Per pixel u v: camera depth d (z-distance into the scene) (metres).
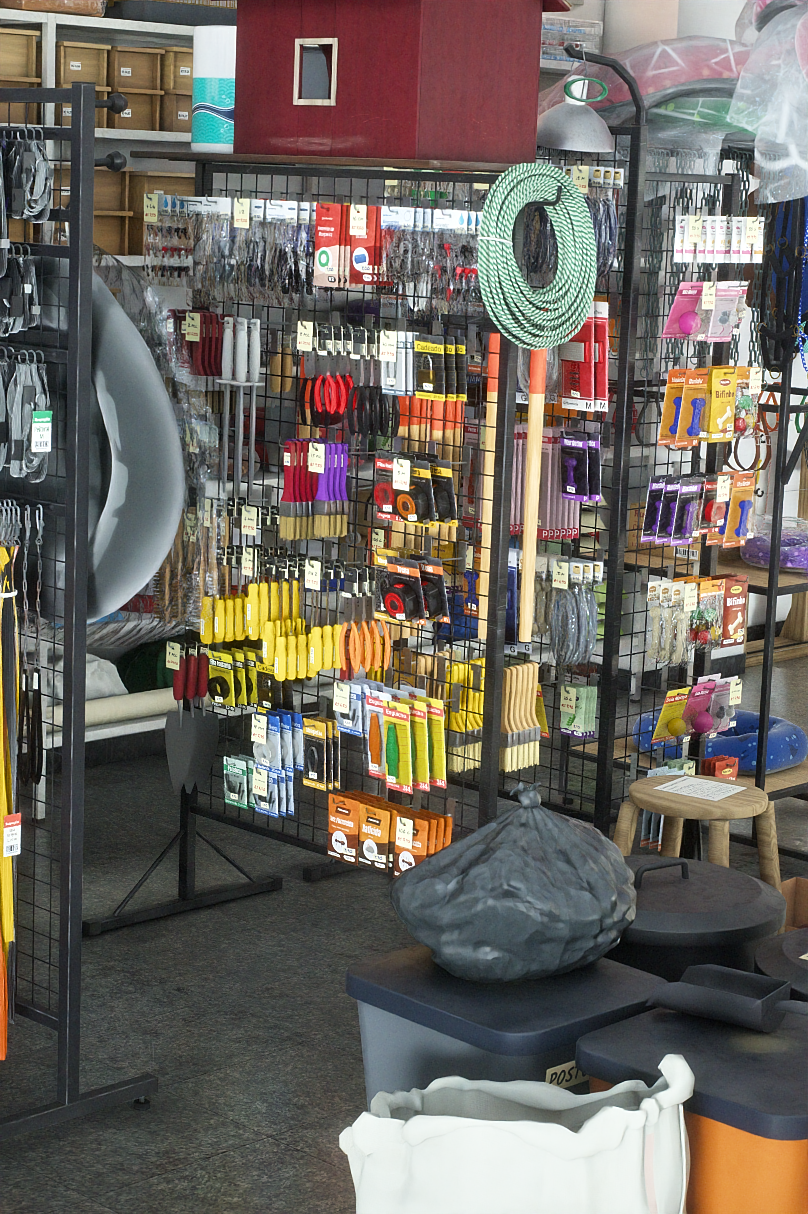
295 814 6.660
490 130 4.894
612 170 5.415
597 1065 3.517
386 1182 3.388
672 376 5.563
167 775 7.033
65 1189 4.166
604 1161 3.242
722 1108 3.366
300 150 4.976
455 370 4.885
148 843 6.318
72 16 6.153
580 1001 3.725
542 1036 3.607
